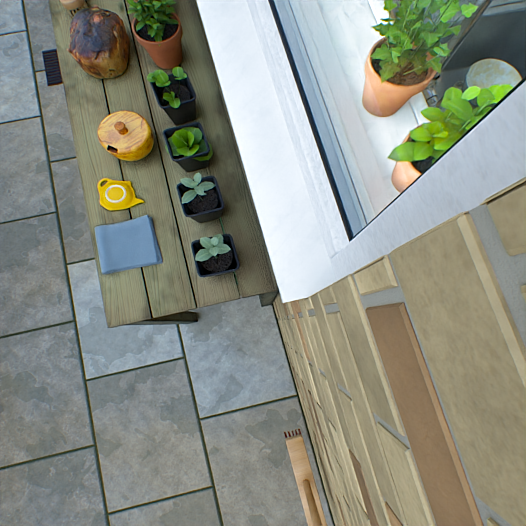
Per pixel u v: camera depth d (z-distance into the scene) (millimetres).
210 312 1581
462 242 115
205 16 607
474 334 122
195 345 1550
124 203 807
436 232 129
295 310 703
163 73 734
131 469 1444
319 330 473
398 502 298
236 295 780
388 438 271
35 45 1859
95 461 1447
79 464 1444
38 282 1597
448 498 187
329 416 615
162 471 1444
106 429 1474
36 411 1485
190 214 759
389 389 244
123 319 766
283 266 516
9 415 1480
